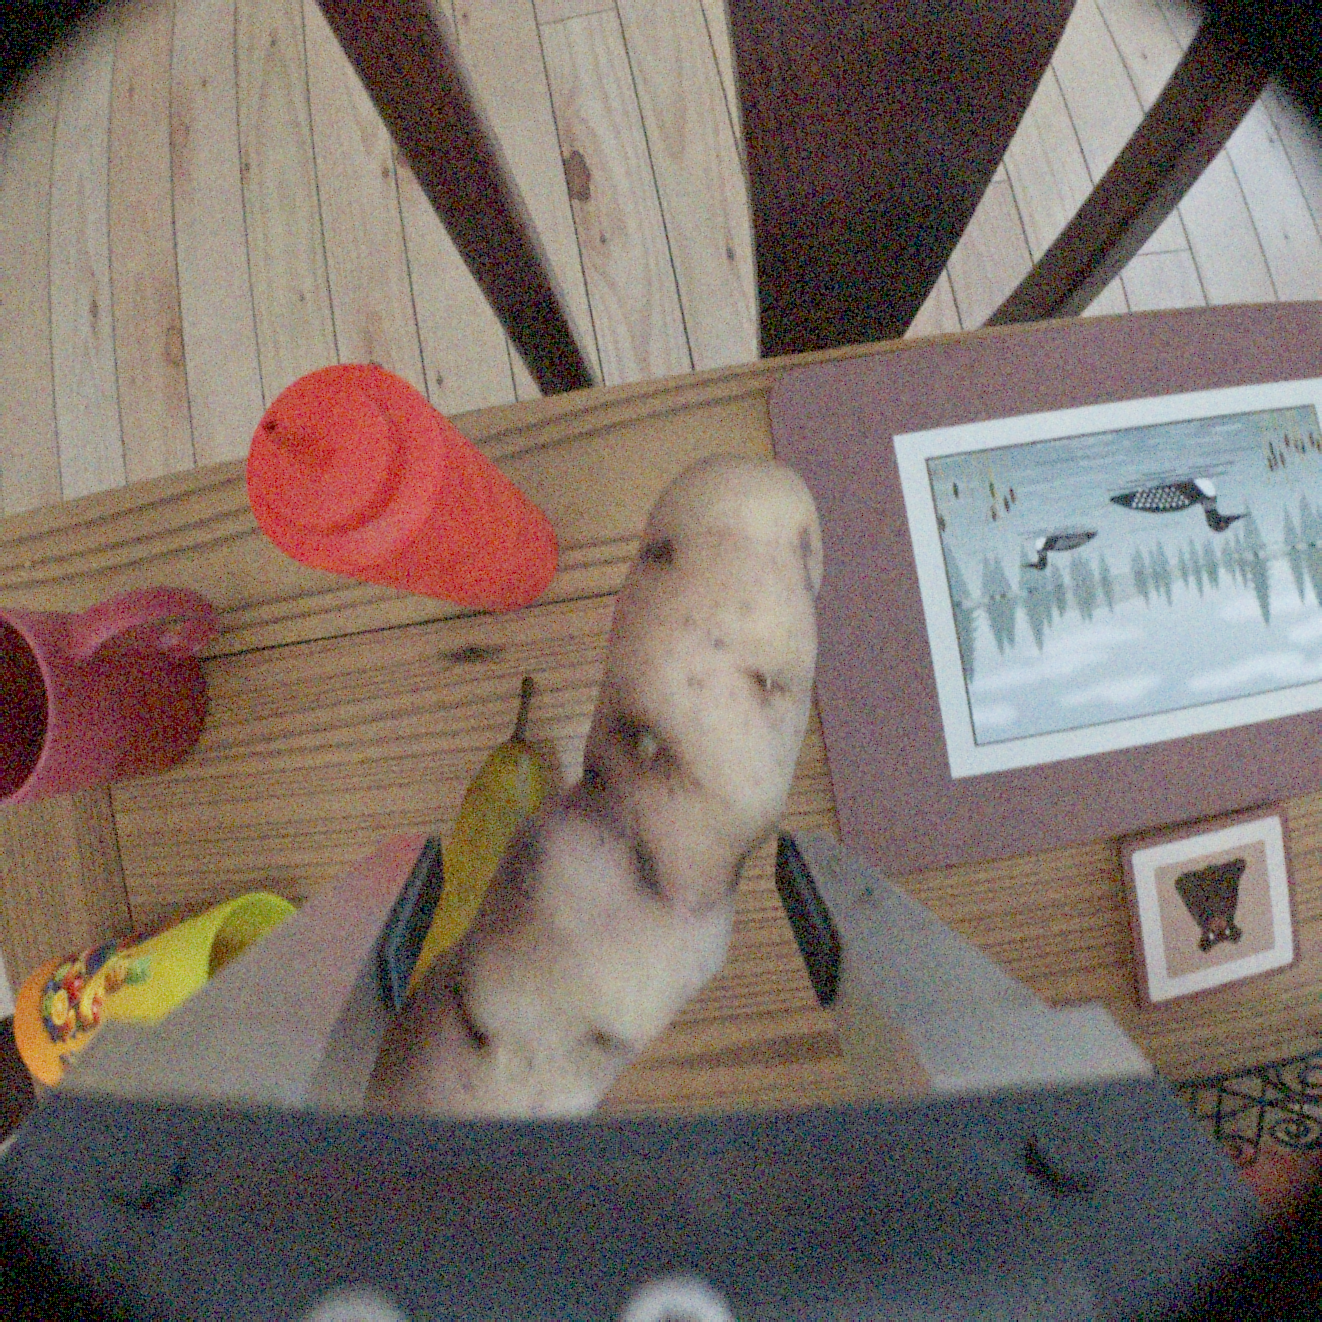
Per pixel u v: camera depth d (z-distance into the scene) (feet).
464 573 0.785
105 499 1.183
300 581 1.157
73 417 3.849
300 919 0.333
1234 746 1.038
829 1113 0.196
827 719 1.082
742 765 0.379
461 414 1.139
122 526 1.181
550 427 1.130
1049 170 3.482
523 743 1.056
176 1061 0.231
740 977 1.107
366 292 3.727
